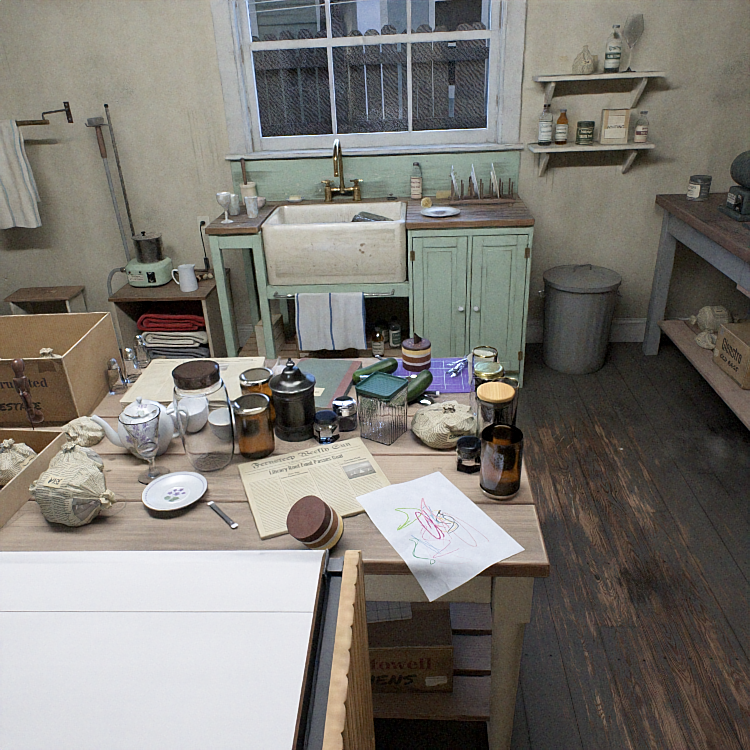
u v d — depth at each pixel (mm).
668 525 2435
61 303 4087
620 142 3310
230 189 3686
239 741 573
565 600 2131
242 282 3938
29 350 1954
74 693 624
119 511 1370
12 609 725
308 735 624
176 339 3717
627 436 2993
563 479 2721
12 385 1650
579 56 3152
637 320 3865
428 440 1516
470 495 1366
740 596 2113
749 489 2605
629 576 2213
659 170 3480
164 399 1743
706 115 3342
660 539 2369
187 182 3685
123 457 1559
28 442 1572
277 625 687
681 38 3194
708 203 3203
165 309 3722
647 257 3698
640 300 3816
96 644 676
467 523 1284
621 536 2393
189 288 3521
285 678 628
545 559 1187
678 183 3503
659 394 3331
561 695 1822
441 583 1191
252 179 3636
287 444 1578
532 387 3461
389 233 3141
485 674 1695
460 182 3565
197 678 633
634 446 2917
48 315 1901
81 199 3772
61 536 1307
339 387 1786
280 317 3691
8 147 3382
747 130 3361
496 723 1441
